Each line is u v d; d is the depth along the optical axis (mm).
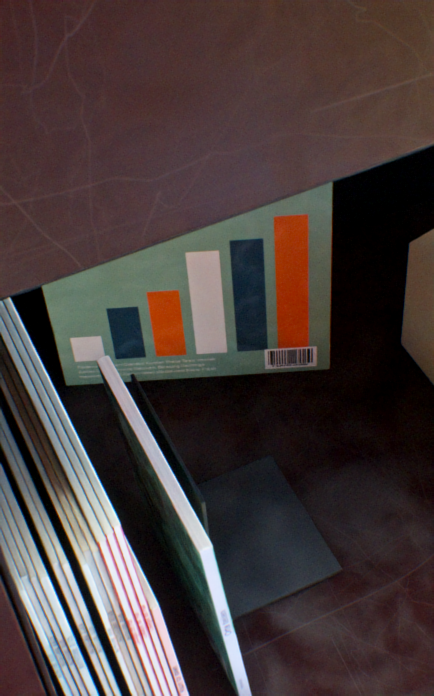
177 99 313
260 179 347
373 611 782
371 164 363
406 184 1029
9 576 432
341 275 996
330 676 753
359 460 866
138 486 788
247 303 866
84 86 298
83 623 530
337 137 349
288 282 851
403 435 878
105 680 574
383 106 348
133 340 894
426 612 779
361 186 1006
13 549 494
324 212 801
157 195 333
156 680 588
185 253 826
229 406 908
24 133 299
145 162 323
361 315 963
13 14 275
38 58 286
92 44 290
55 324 878
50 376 940
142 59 300
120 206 330
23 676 483
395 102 349
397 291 979
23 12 276
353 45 327
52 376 940
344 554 813
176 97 313
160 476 630
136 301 862
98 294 855
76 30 285
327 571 801
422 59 342
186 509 615
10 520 504
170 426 898
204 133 325
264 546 817
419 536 819
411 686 745
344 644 768
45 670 489
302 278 848
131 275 841
